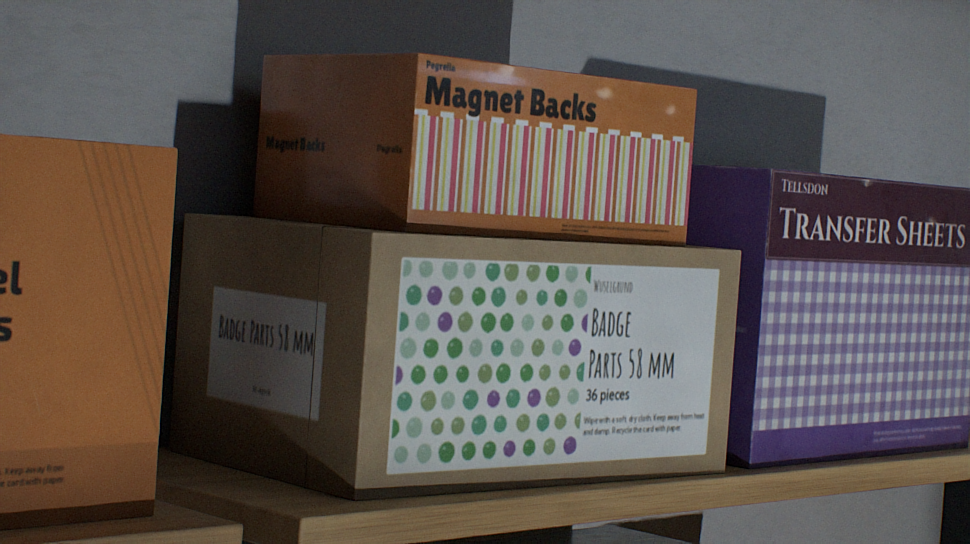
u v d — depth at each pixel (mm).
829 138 1834
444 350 1163
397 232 1148
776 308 1395
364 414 1123
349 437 1128
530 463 1220
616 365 1269
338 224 1215
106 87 1240
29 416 966
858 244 1469
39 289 966
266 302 1194
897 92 1914
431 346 1156
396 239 1131
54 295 972
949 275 1574
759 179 1386
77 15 1220
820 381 1444
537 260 1212
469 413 1181
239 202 1325
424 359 1153
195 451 1246
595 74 1584
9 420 958
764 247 1381
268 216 1275
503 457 1203
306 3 1355
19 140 951
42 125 1207
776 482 1380
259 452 1194
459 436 1176
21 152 952
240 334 1213
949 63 1981
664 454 1308
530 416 1217
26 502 969
